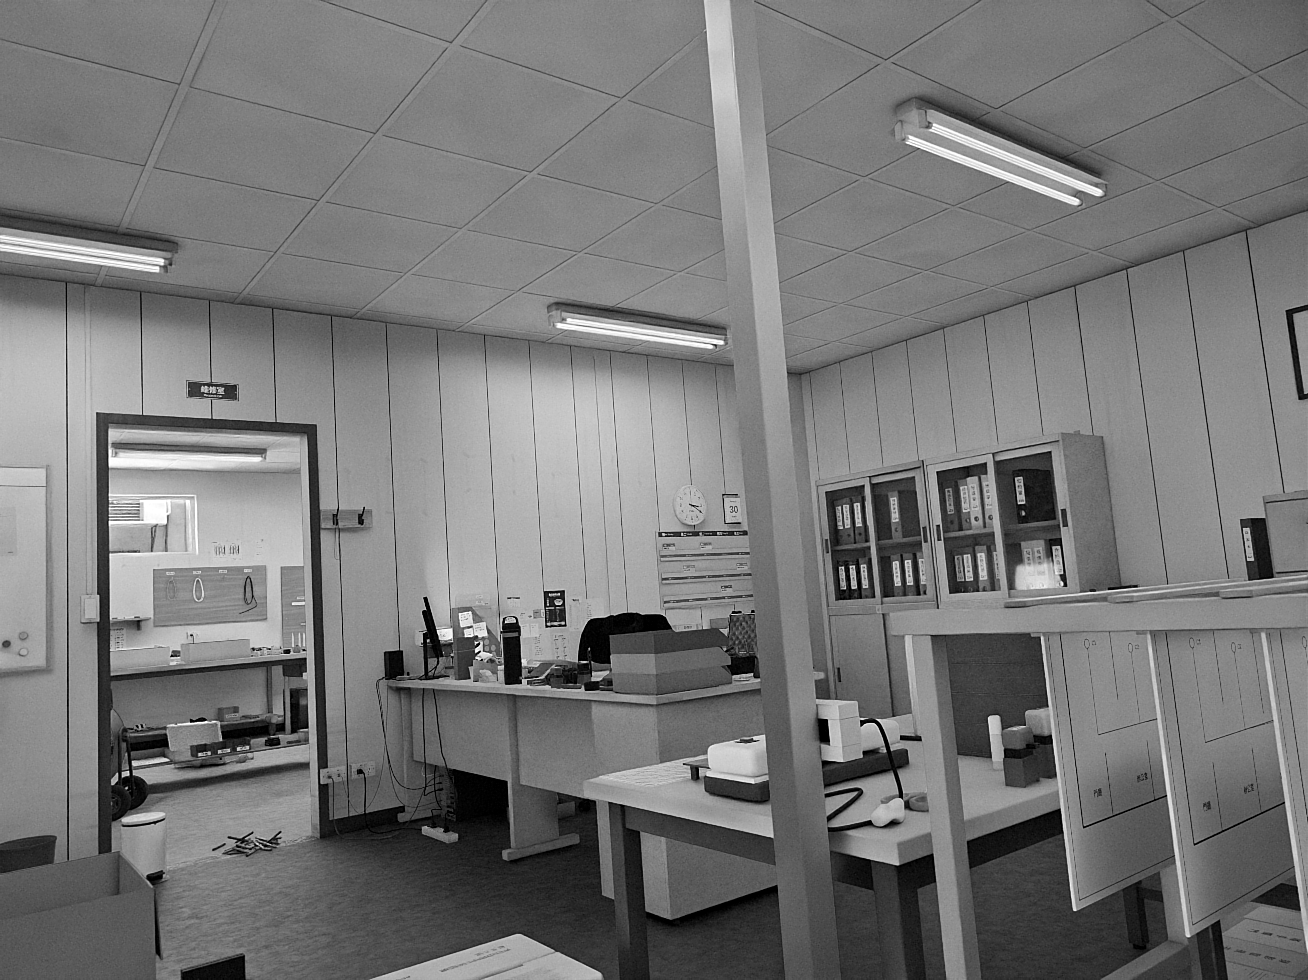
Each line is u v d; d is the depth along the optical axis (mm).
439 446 5360
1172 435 5066
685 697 3158
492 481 5537
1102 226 4584
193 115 3026
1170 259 5084
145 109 2973
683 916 3148
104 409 4373
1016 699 1585
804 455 7163
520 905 3392
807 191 3932
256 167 3393
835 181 3856
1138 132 3622
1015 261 5000
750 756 1411
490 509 5502
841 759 1168
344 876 3956
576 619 5754
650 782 1626
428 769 4998
